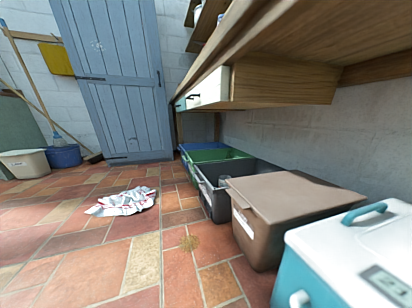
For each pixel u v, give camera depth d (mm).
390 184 433
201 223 677
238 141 1263
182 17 1510
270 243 371
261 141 969
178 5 1462
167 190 981
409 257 220
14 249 546
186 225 666
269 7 191
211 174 886
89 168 1403
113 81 1161
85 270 471
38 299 396
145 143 1445
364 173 489
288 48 326
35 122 1464
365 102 458
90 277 450
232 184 477
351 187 526
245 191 432
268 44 308
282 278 303
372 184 471
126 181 1119
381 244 243
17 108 1298
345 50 337
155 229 642
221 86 366
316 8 206
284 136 781
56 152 1320
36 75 1346
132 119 1322
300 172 578
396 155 414
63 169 1379
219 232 625
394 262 213
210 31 1235
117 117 1277
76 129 1612
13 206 808
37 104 1431
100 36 1039
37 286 427
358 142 489
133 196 843
